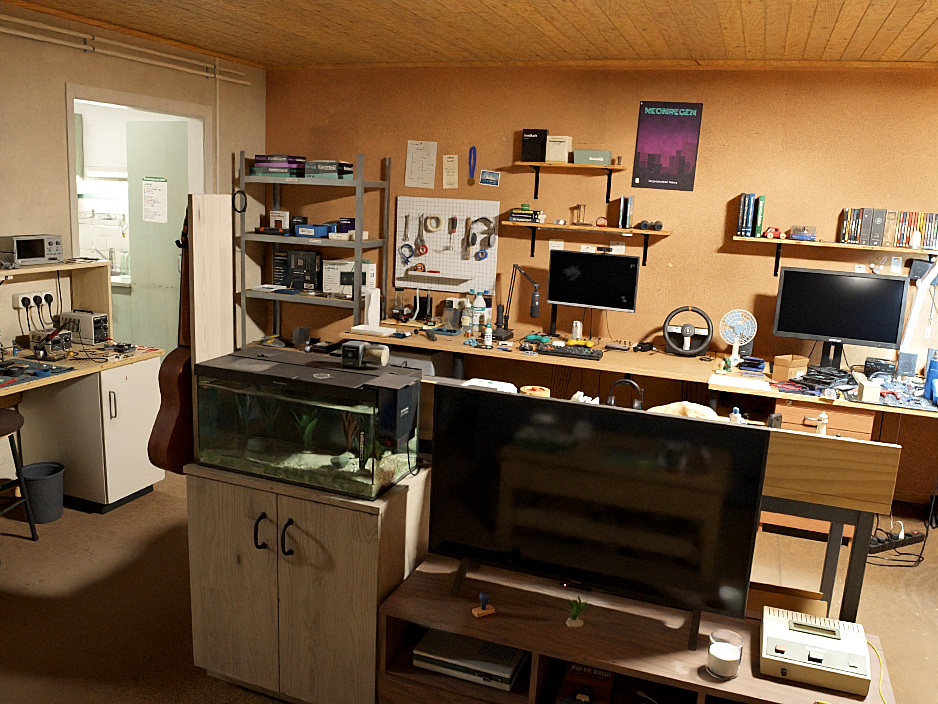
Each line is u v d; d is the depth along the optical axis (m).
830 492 2.043
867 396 3.520
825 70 4.089
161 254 5.133
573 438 2.055
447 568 2.324
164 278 5.159
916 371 4.185
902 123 4.003
